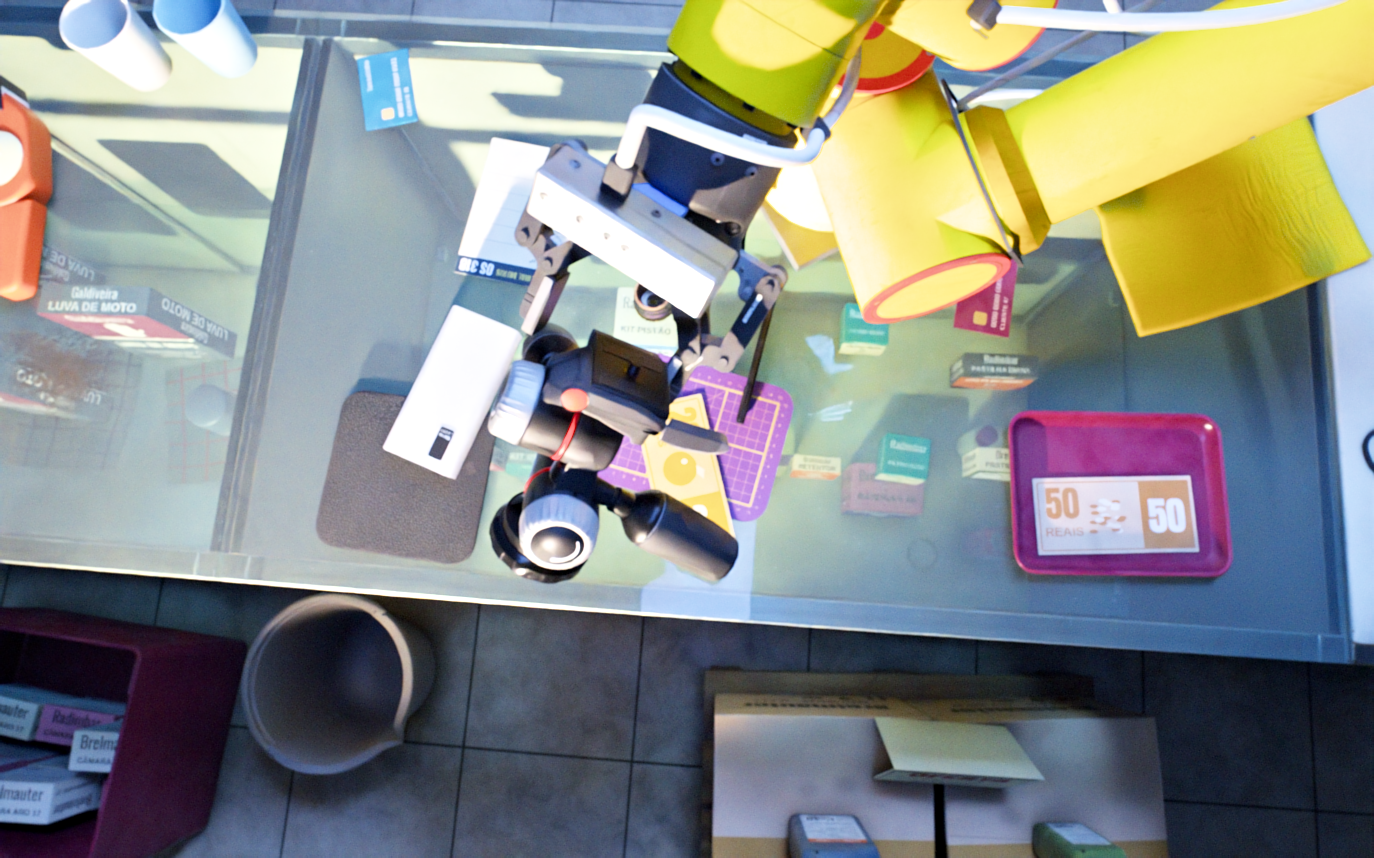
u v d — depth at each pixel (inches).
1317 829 62.14
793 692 60.73
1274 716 63.73
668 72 14.94
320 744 56.44
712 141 12.98
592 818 63.06
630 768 63.71
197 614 66.33
